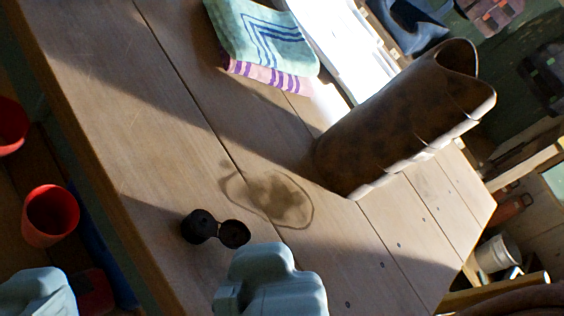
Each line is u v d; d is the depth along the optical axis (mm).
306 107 609
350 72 731
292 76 596
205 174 428
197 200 405
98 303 781
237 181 451
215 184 430
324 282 452
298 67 582
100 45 429
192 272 362
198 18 560
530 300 660
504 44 2127
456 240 687
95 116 381
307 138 570
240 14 568
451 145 891
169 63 480
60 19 412
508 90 2169
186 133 441
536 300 653
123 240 366
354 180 528
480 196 851
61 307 173
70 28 415
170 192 391
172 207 384
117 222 365
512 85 2152
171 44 499
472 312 730
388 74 843
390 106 474
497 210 2180
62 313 172
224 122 485
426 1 2217
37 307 156
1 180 852
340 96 690
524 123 2160
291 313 134
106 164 364
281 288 156
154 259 347
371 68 799
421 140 471
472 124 454
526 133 2181
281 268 164
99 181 367
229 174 449
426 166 758
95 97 392
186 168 417
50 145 966
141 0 507
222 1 567
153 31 491
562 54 1874
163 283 346
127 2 489
